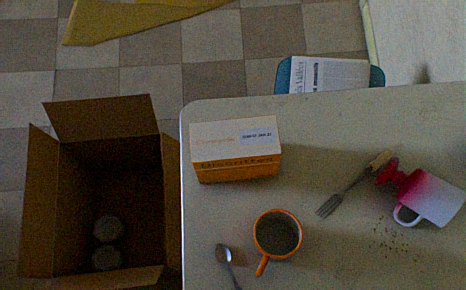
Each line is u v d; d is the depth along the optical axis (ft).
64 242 4.346
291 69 4.207
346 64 4.201
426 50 4.336
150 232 5.218
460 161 2.881
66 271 4.341
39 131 4.117
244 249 2.730
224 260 2.700
